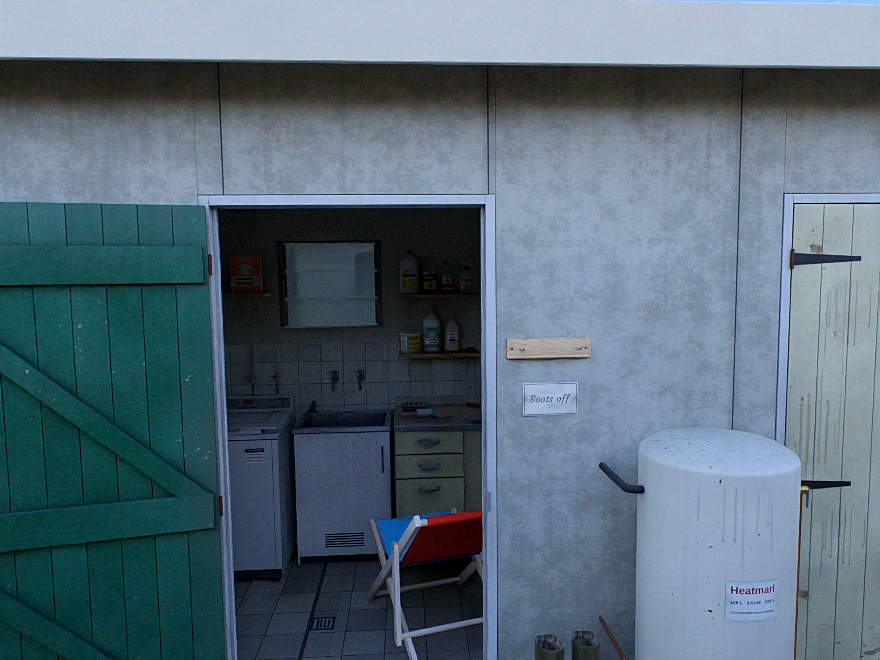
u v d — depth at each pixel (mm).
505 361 2190
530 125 2125
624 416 2236
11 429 1942
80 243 1953
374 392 4279
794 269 2227
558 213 2157
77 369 1979
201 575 2135
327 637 3083
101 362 1997
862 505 2324
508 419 2209
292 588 3577
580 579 2279
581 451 2237
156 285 2023
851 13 1912
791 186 2204
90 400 1997
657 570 1921
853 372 2276
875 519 2332
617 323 2205
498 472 2223
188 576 2124
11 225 1898
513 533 2247
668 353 2227
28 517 1957
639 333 2214
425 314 4259
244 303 4172
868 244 2237
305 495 3807
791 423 2277
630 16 1868
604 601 2293
